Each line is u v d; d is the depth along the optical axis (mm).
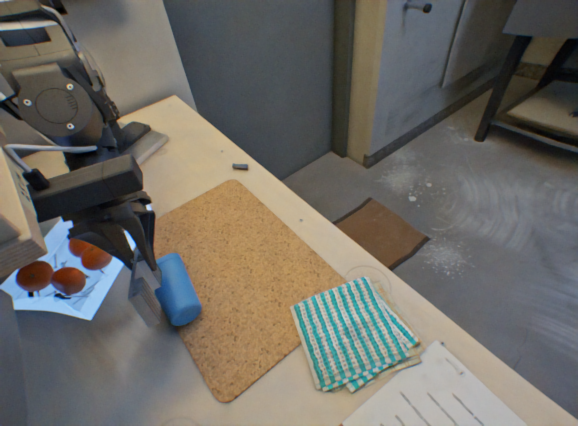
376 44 1577
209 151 844
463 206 1810
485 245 1634
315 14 1582
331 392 450
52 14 402
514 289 1471
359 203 1900
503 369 450
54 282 559
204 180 770
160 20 943
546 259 1554
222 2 1297
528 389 435
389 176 2023
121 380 488
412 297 529
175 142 884
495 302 1440
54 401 481
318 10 1580
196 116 962
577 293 1442
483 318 1400
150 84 1020
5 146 279
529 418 417
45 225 721
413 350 471
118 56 928
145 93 1025
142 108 1044
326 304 510
